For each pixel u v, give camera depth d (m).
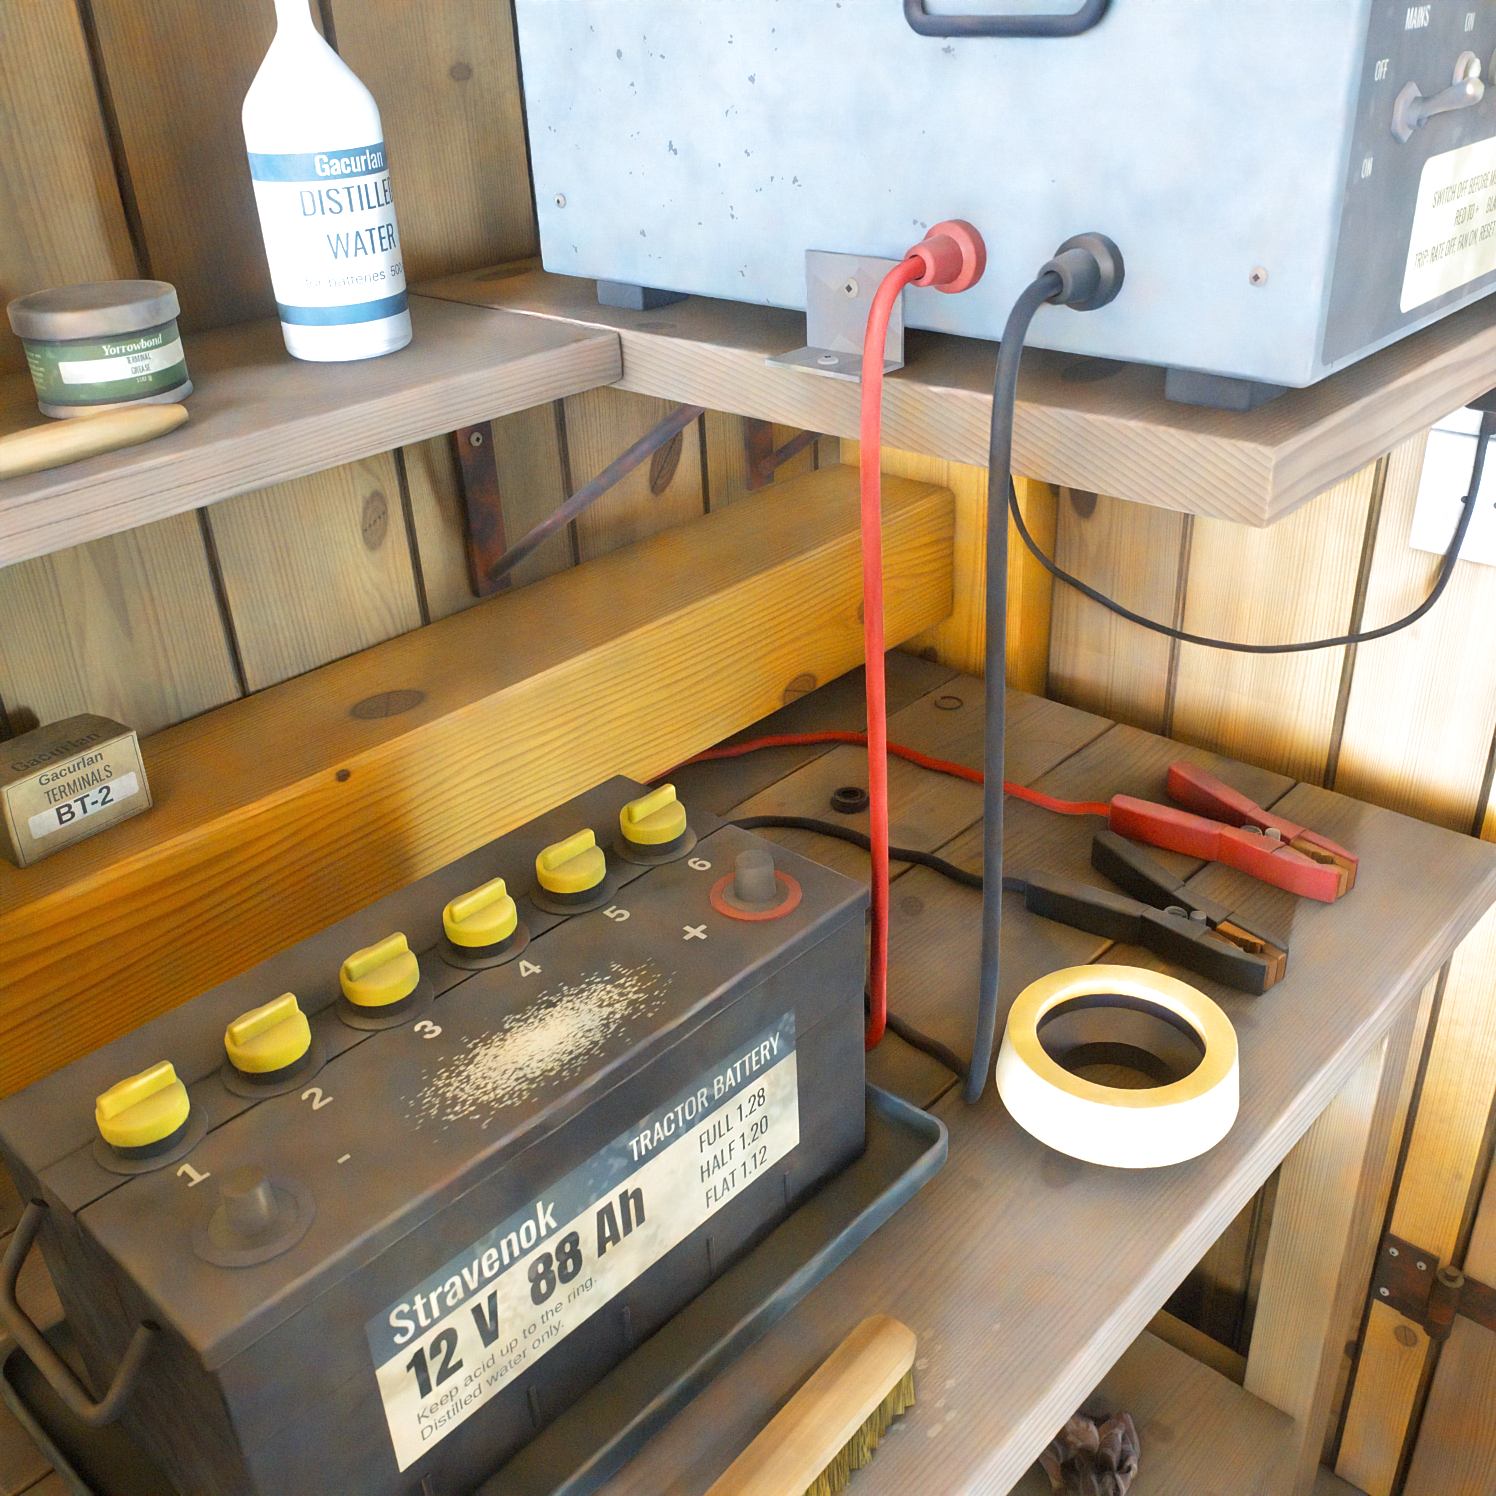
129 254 0.827
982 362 0.722
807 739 1.201
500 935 0.668
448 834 0.950
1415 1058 1.225
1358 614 1.118
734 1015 0.663
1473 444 0.977
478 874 0.736
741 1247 0.728
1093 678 1.300
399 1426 0.578
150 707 0.920
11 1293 0.577
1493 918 1.124
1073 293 0.613
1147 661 1.254
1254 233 0.580
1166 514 1.188
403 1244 0.549
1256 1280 1.445
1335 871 0.969
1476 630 1.055
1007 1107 0.801
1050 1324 0.697
